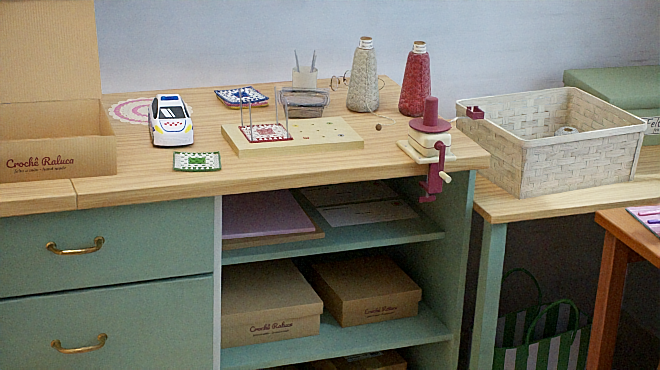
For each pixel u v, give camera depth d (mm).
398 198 3060
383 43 3147
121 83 2940
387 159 2606
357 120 2830
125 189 2395
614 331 2836
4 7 2593
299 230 2808
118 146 2607
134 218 2470
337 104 2931
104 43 2888
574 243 3616
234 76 3036
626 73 3280
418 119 2640
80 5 2639
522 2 3246
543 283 3632
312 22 3055
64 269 2458
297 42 3061
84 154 2420
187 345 2626
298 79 2934
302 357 2777
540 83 3362
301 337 2854
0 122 2581
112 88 2936
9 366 2496
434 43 3199
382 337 2870
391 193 3084
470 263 3509
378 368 3030
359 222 2909
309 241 2802
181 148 2613
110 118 2768
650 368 3617
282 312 2803
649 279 3627
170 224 2503
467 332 3593
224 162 2548
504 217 2717
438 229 2896
